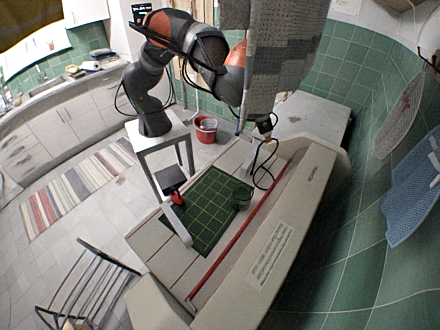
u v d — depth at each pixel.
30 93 1.625
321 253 0.565
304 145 0.752
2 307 0.780
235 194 0.658
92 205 1.621
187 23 0.461
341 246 0.453
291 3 0.183
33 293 0.963
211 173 0.800
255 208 0.627
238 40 1.675
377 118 0.742
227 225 0.626
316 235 0.748
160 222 0.634
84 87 1.810
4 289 0.856
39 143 1.663
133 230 0.609
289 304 0.532
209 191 0.731
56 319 0.597
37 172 1.810
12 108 1.335
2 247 1.144
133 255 1.314
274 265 0.391
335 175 0.730
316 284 0.451
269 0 0.182
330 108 1.320
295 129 1.100
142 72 0.837
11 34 0.445
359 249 0.354
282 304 0.591
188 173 1.927
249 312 0.325
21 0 0.417
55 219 1.483
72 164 2.014
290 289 0.623
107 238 1.400
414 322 0.103
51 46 1.630
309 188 0.548
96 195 1.705
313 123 1.155
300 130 1.093
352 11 0.958
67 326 0.731
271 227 0.459
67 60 1.892
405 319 0.113
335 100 1.430
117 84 2.113
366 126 0.893
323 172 0.597
